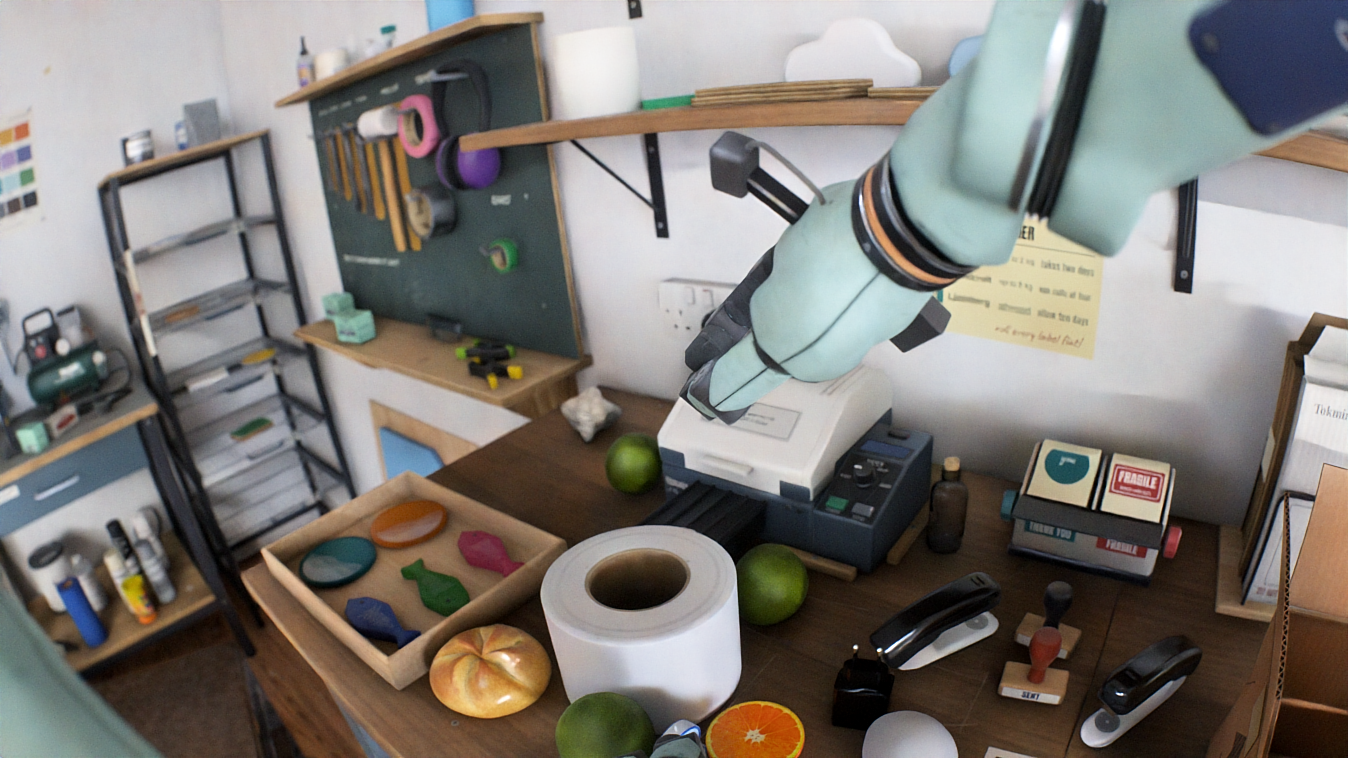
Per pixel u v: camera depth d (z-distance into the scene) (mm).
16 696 78
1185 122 135
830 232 291
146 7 1750
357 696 573
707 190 957
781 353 314
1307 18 82
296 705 1659
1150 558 542
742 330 432
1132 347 646
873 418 766
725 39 849
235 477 2340
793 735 489
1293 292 492
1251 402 557
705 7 848
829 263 291
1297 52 91
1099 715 421
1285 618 215
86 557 1874
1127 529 540
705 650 501
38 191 1607
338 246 1706
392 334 1510
